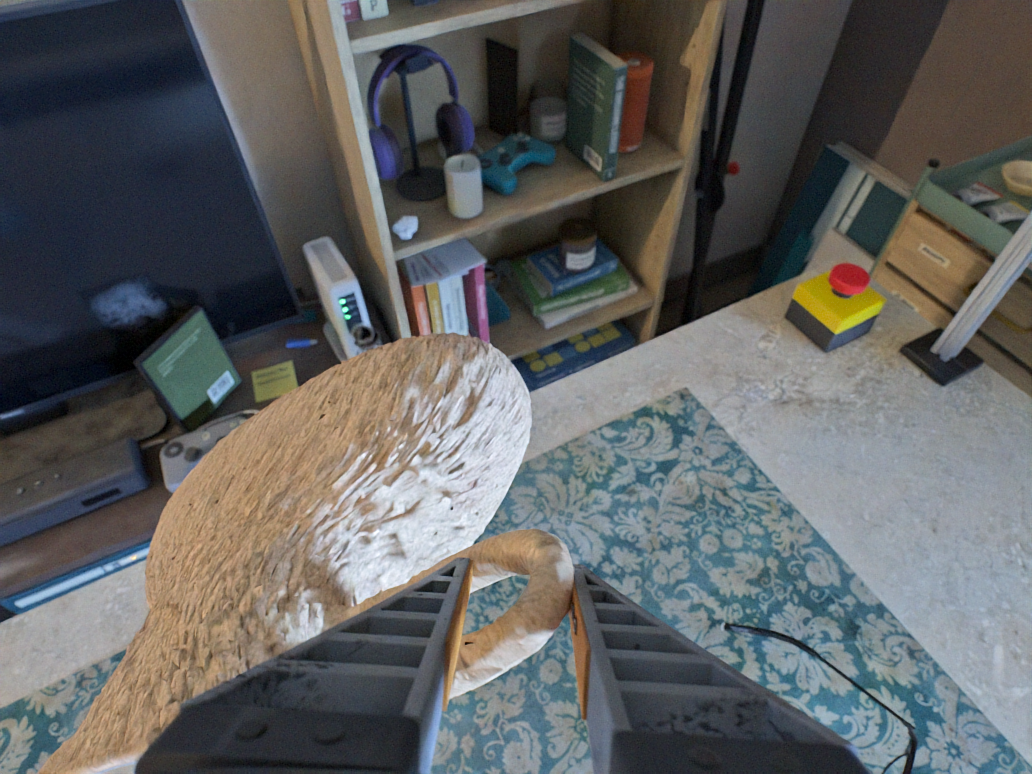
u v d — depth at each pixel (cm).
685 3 106.5
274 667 11.9
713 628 54.9
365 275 135.7
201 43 100.0
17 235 87.3
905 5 143.7
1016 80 129.7
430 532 24.9
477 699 51.8
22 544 100.4
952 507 61.7
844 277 70.5
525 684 52.4
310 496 23.9
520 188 115.9
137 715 18.8
